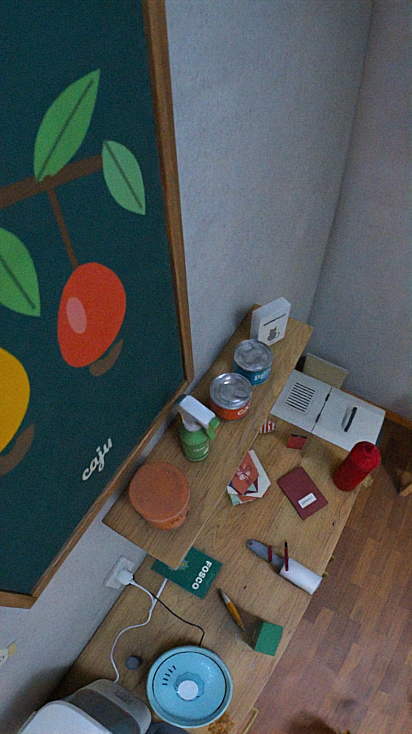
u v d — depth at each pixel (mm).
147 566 966
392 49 800
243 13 333
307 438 1157
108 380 431
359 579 1599
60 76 199
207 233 518
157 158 329
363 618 1496
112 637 862
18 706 610
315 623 1505
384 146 1051
